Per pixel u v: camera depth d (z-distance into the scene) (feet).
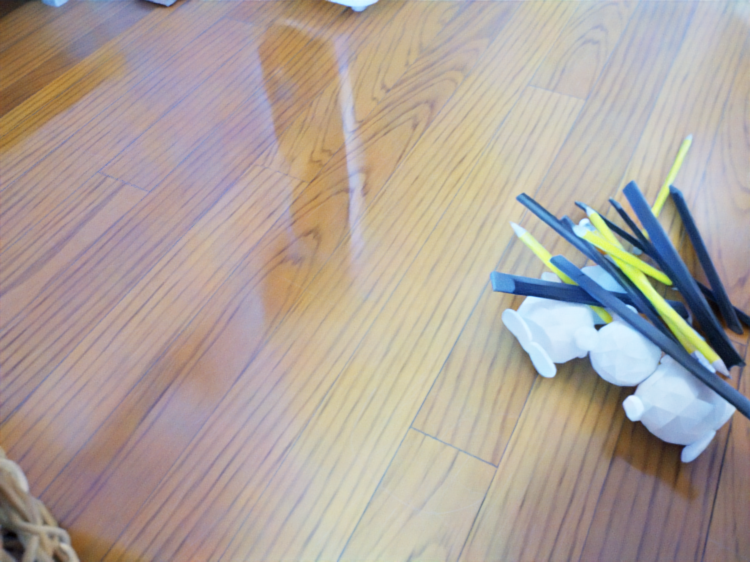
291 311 1.802
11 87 2.530
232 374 1.679
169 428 1.588
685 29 2.650
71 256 1.957
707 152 2.169
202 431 1.580
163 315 1.806
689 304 1.667
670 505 1.435
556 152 2.192
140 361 1.713
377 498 1.463
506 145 2.222
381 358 1.697
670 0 2.798
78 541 1.423
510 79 2.465
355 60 2.578
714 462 1.494
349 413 1.599
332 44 2.657
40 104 2.453
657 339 1.440
